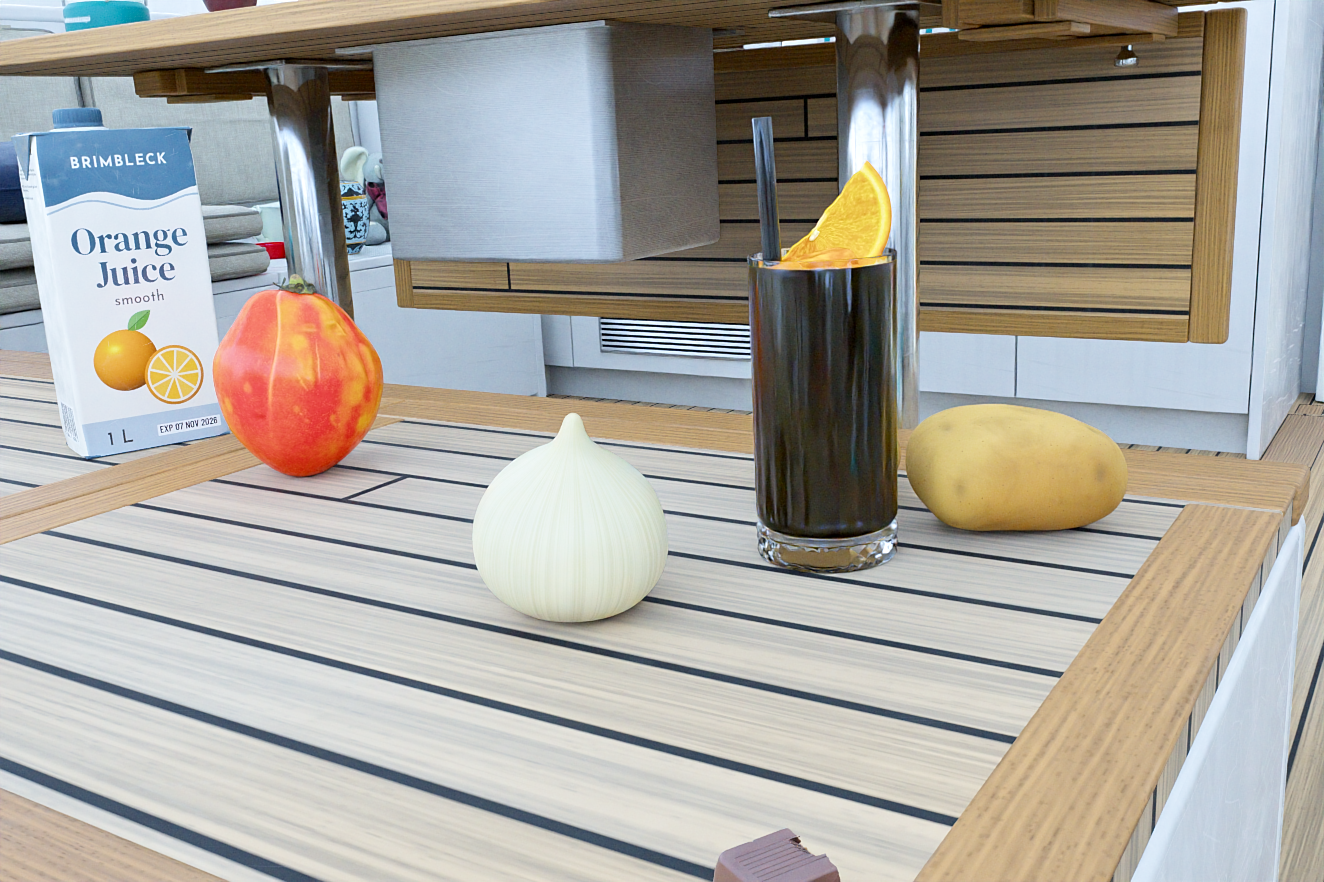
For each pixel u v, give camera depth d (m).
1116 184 1.434
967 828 0.323
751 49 1.634
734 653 0.438
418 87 1.304
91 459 0.764
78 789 0.367
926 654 0.430
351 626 0.480
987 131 1.498
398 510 0.627
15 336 1.856
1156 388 2.274
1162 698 0.388
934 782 0.347
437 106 1.297
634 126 1.235
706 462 0.687
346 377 0.663
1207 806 0.422
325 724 0.400
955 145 1.522
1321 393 2.589
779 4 1.095
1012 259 1.517
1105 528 0.548
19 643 0.480
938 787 0.345
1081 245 1.470
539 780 0.359
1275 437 2.357
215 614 0.500
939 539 0.544
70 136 0.727
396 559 0.554
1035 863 0.306
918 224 1.174
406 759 0.375
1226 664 0.449
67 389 0.763
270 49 1.313
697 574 0.517
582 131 1.209
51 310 0.756
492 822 0.338
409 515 0.618
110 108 2.499
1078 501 0.521
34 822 0.349
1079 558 0.513
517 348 2.843
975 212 1.528
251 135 2.781
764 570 0.518
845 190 0.502
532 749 0.377
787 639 0.448
